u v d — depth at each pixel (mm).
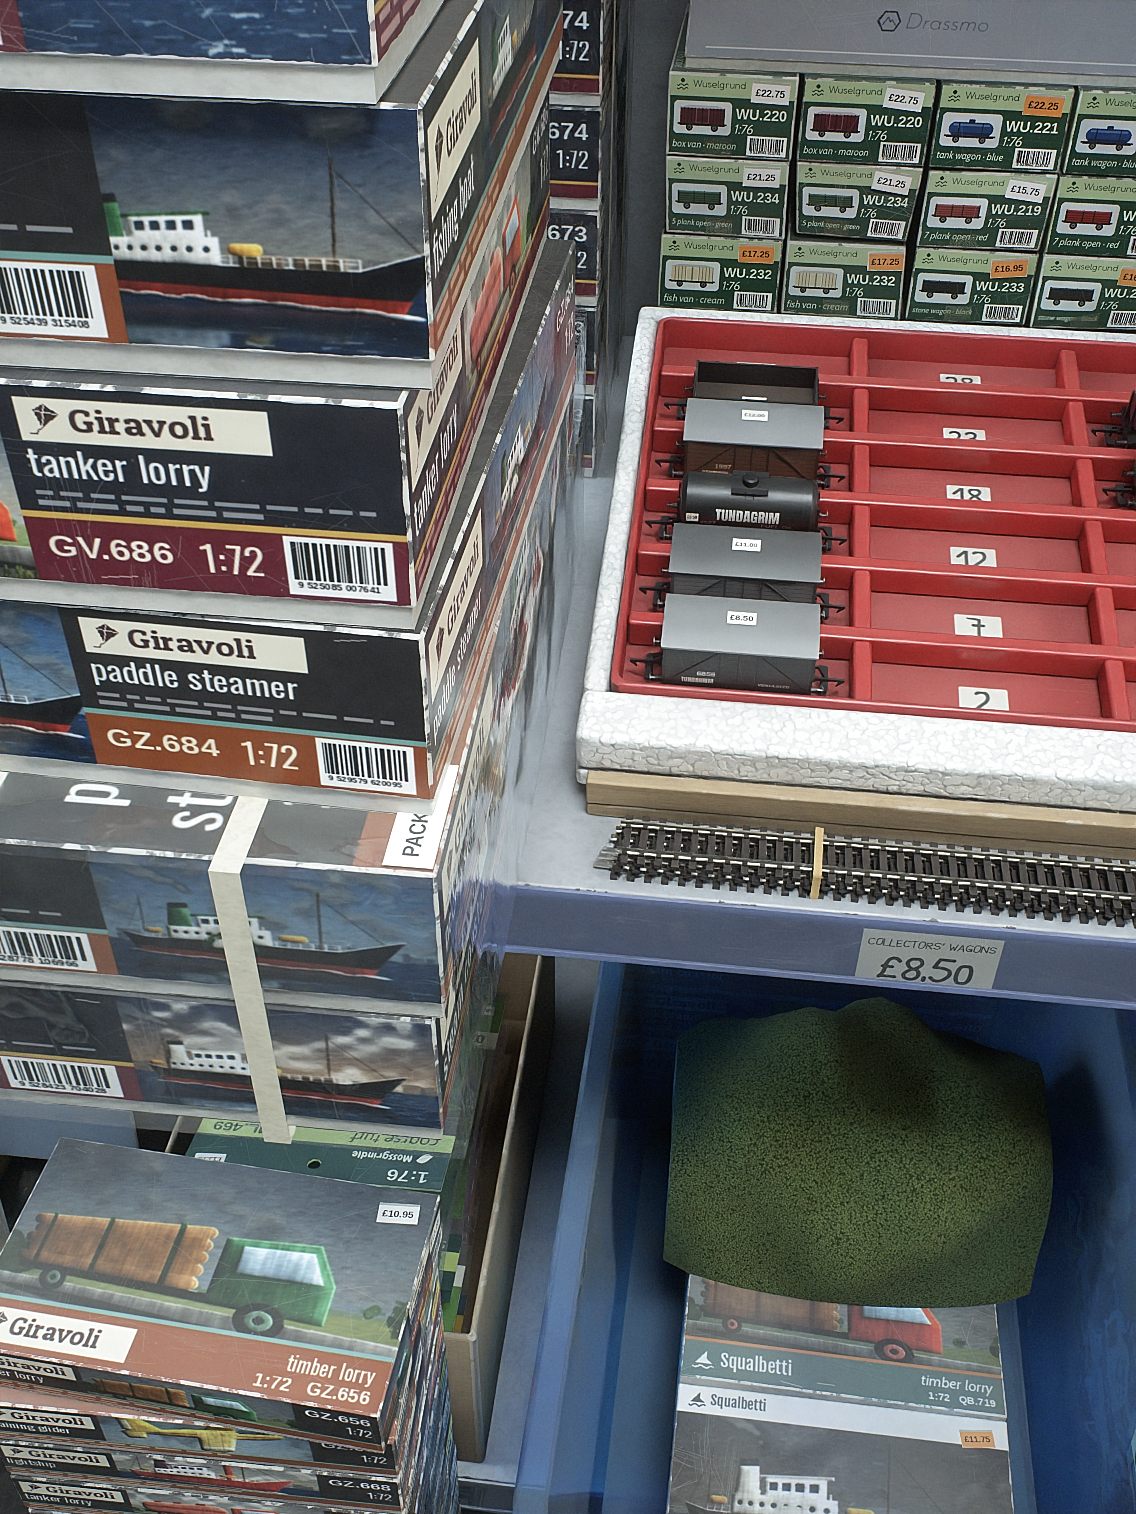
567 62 780
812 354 870
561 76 785
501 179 485
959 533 774
